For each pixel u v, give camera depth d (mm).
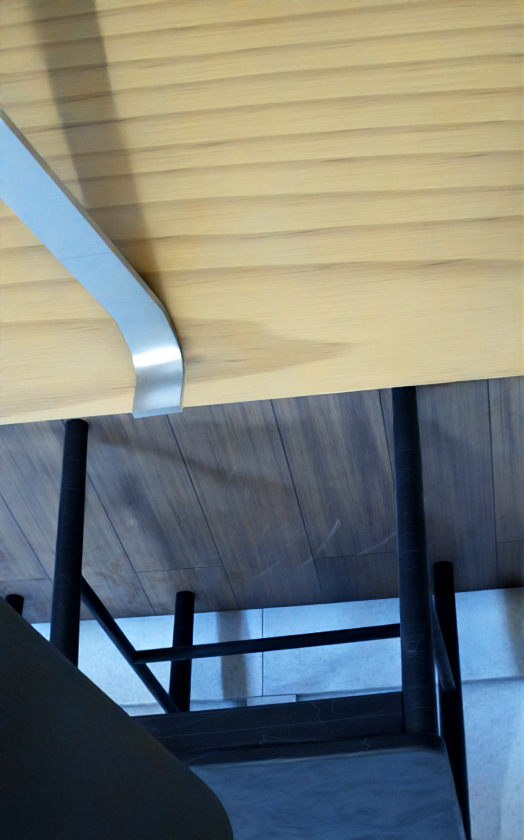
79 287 348
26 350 369
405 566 1489
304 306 354
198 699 2022
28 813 70
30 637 79
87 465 1782
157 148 310
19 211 291
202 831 81
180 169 315
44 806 71
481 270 342
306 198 323
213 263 341
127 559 1974
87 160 313
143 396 362
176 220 329
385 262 340
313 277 345
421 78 292
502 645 1989
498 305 353
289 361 372
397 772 1408
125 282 332
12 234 332
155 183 319
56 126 304
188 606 2031
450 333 362
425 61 289
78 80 293
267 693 2009
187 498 1843
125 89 296
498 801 1872
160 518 1884
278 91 296
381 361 372
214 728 1445
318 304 353
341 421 1702
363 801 1478
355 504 1854
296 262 341
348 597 2062
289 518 1882
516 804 1865
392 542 1933
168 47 286
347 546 1942
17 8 277
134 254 338
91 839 72
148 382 365
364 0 276
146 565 1987
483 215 326
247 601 2072
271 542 1933
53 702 77
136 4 277
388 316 357
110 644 2095
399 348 367
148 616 2113
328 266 342
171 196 322
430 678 1417
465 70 290
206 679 2037
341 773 1409
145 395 362
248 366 374
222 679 2033
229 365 374
